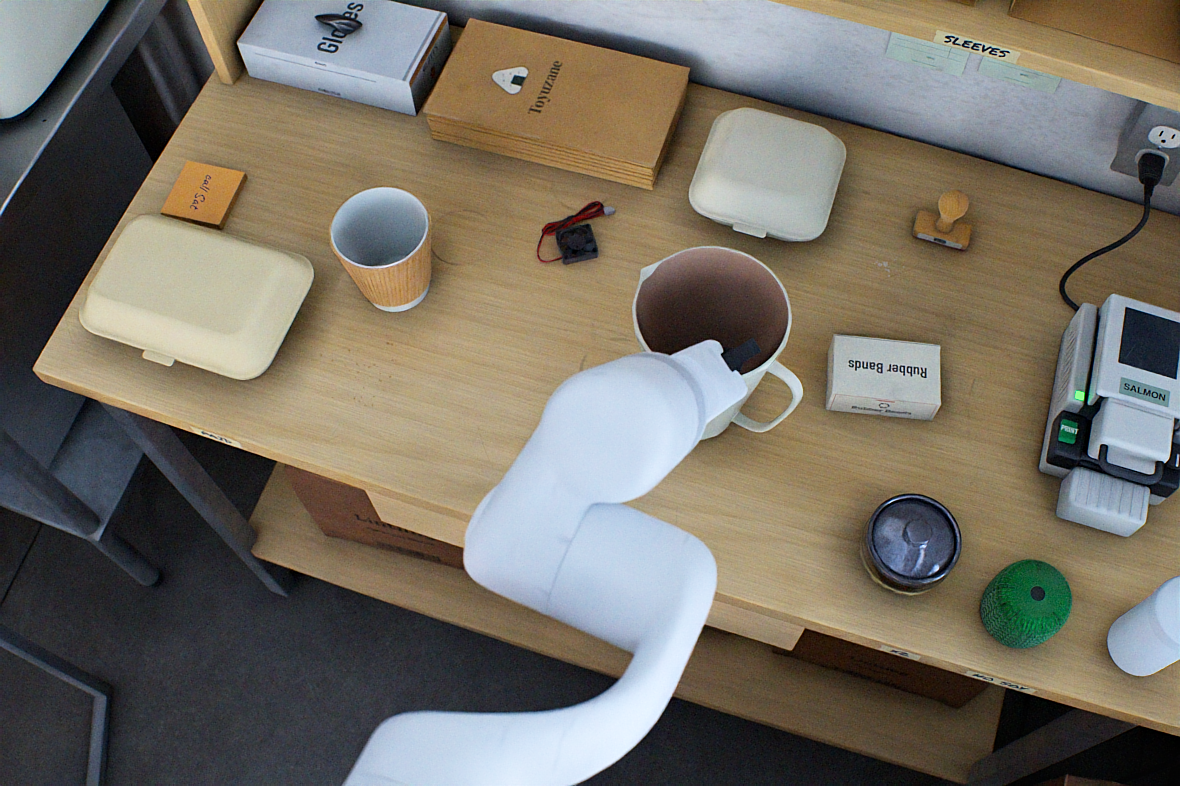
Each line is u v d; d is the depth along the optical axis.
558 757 0.569
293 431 1.190
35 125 1.376
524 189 1.321
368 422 1.194
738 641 1.748
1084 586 1.108
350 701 1.951
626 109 1.307
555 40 1.355
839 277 1.266
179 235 1.205
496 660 1.983
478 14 1.413
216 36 1.323
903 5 0.980
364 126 1.364
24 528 2.091
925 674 1.589
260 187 1.327
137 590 2.039
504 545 0.639
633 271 1.271
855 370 1.171
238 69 1.395
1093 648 1.080
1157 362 1.097
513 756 0.558
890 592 1.078
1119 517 1.091
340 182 1.328
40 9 1.323
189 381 1.216
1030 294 1.256
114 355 1.231
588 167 1.317
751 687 1.716
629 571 0.628
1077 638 1.085
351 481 1.182
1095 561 1.119
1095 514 1.100
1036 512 1.143
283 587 1.997
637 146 1.283
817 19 1.243
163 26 1.639
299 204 1.316
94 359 1.229
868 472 1.165
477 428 1.190
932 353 1.179
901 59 1.250
